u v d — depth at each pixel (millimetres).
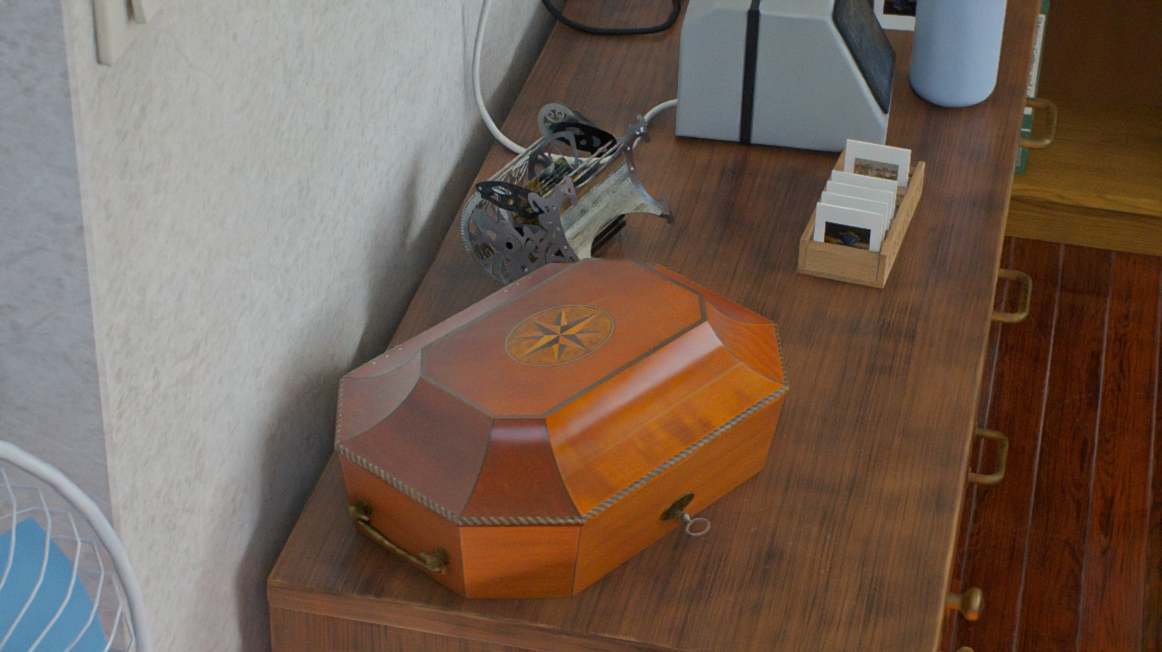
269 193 1550
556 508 1519
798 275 1884
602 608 1555
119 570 1163
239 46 1453
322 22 1609
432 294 1849
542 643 1547
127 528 1381
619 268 1681
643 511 1572
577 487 1531
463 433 1545
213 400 1499
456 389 1559
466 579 1546
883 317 1838
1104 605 2790
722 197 1977
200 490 1499
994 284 1882
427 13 1873
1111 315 3285
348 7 1663
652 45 2191
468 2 1997
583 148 1884
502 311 1634
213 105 1422
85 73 1227
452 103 1993
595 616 1549
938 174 2016
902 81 2147
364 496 1580
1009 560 2852
